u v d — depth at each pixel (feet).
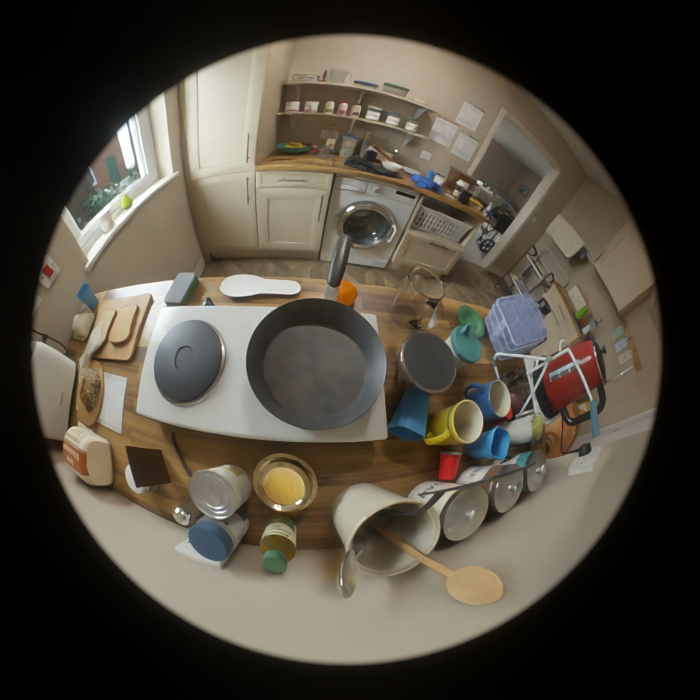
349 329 1.177
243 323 1.136
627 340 1.713
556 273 5.038
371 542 0.816
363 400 0.993
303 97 2.081
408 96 1.982
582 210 2.478
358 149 3.852
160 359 0.890
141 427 0.874
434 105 2.086
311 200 3.858
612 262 1.712
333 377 1.069
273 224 4.338
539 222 4.759
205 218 3.657
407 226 4.643
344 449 1.180
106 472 0.494
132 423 0.853
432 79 1.242
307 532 0.900
